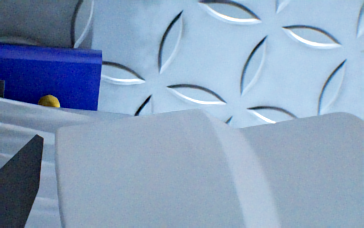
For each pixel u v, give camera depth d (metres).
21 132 0.181
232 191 0.080
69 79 0.235
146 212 0.079
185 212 0.078
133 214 0.079
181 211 0.078
